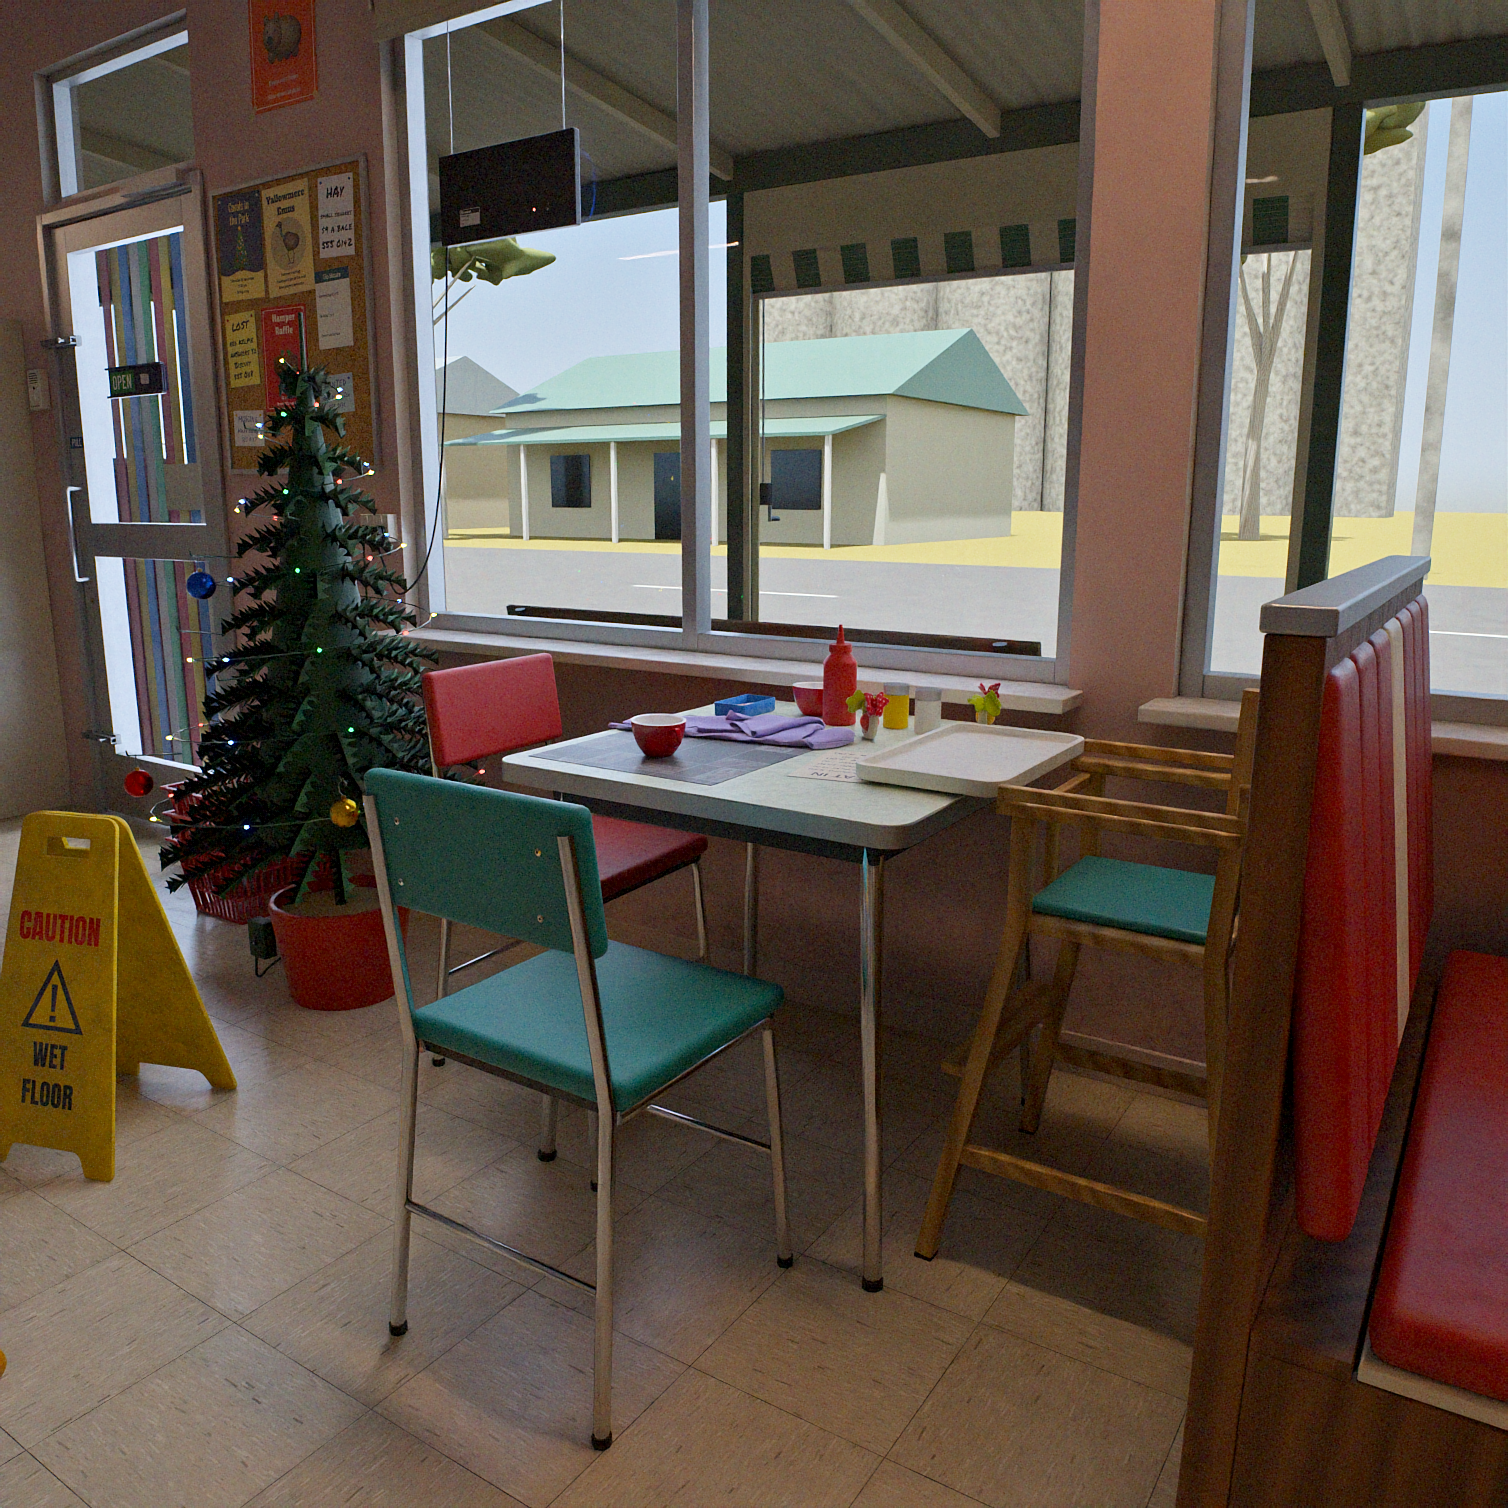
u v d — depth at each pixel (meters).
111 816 2.098
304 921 2.661
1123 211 2.114
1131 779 2.290
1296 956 1.034
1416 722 1.623
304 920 2.661
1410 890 1.531
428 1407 1.537
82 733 4.362
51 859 2.100
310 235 3.262
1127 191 2.104
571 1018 1.613
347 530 2.638
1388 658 1.306
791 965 2.796
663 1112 1.899
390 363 3.194
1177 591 2.181
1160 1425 1.507
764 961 2.837
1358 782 1.078
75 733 4.468
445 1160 2.125
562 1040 1.548
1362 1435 1.058
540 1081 1.507
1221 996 1.580
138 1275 1.791
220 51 3.362
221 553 3.731
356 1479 1.418
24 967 2.098
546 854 1.360
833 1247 1.882
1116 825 1.622
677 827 1.871
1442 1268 1.093
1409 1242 1.135
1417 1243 1.131
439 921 3.323
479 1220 1.948
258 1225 1.924
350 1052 2.536
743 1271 1.822
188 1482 1.405
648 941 3.029
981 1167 1.794
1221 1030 1.583
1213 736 2.191
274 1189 2.027
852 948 2.709
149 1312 1.708
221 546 3.724
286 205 3.295
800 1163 2.123
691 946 2.953
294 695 2.540
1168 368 2.121
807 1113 2.297
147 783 2.519
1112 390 2.181
